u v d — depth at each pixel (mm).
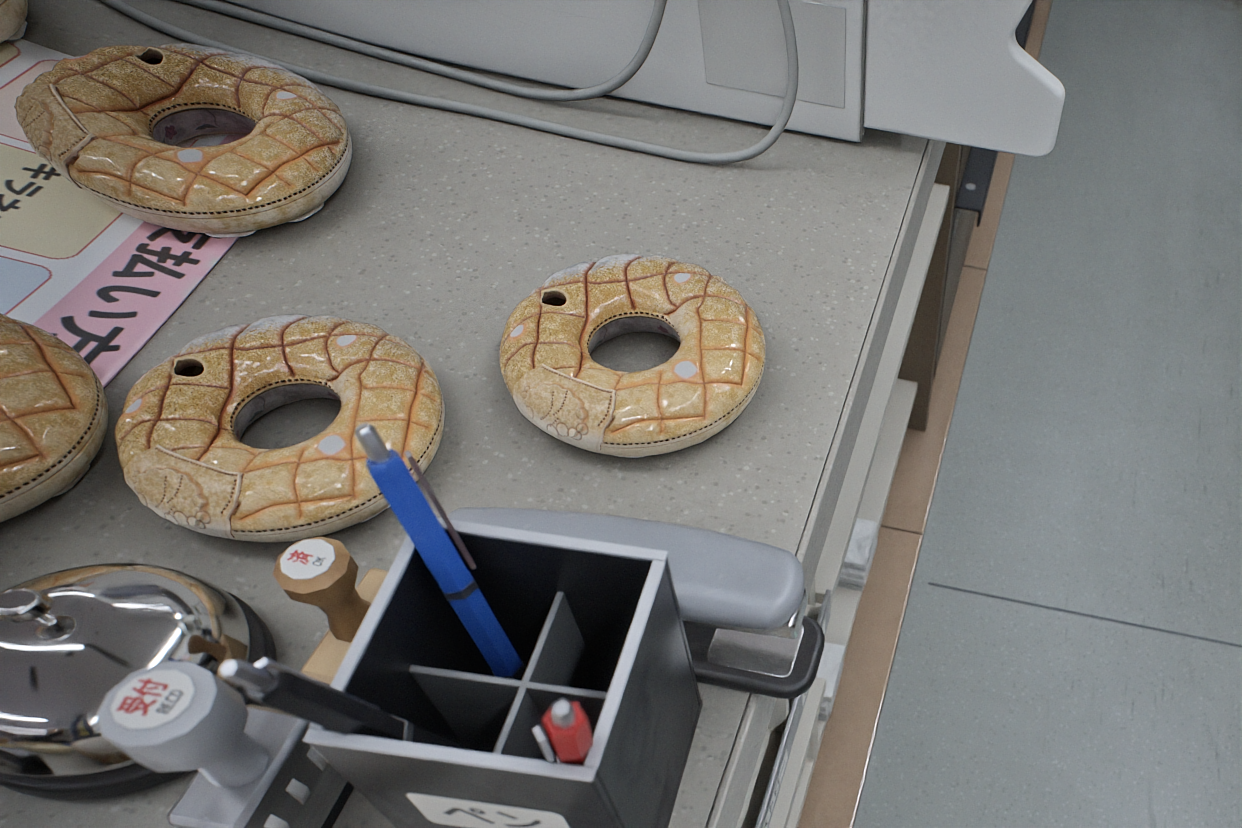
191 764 280
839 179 569
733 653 389
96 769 340
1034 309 1715
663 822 351
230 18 602
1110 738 1283
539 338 443
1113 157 1961
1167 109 2059
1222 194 1918
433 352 478
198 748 277
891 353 1039
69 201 509
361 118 568
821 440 464
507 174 552
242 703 290
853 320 509
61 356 422
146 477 390
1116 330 1699
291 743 315
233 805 303
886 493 1350
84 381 420
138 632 340
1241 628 1387
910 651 1334
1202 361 1670
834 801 1213
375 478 276
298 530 398
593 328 462
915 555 1421
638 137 578
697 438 441
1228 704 1321
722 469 451
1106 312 1721
